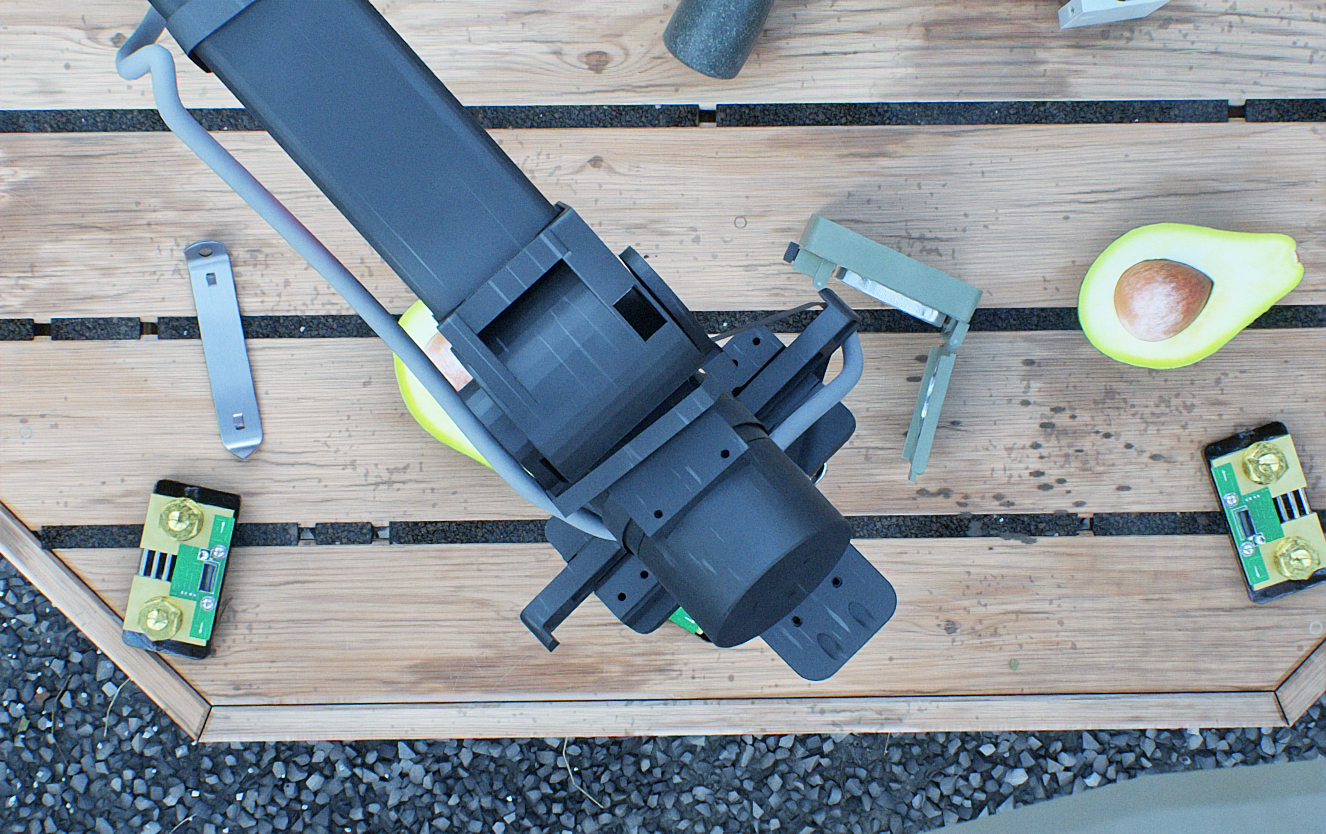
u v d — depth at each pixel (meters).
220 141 1.383
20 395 1.382
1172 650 1.397
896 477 1.393
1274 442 1.386
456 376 1.341
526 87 1.386
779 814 2.206
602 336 0.961
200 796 2.197
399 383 1.354
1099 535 1.396
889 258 1.327
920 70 1.391
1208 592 1.397
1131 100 1.394
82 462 1.383
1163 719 1.398
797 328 1.391
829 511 1.019
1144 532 1.397
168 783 2.194
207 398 1.384
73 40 1.380
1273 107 1.396
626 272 0.960
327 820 2.193
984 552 1.394
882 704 1.394
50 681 2.190
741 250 1.390
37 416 1.382
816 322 1.144
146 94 1.382
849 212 1.391
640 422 1.015
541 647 1.390
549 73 1.386
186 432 1.384
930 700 1.395
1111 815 0.219
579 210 1.387
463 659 1.389
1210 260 1.363
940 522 1.394
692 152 1.388
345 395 1.386
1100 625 1.396
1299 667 1.401
